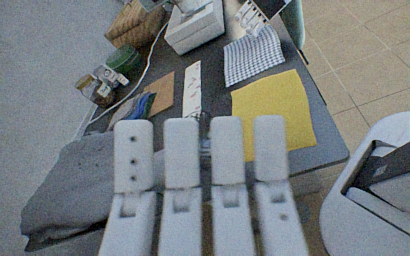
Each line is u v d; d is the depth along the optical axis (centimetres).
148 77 79.3
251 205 77.0
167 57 82.6
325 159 32.4
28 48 91.4
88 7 131.9
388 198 51.8
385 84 115.8
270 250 7.9
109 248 7.4
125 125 8.7
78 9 124.1
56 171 52.8
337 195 59.8
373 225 52.5
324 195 96.5
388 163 50.3
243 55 59.6
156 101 65.0
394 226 52.1
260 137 9.5
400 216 51.4
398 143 60.9
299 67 46.9
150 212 8.6
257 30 56.2
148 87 73.2
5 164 71.7
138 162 8.6
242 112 46.1
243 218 8.4
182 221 8.2
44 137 85.0
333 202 59.2
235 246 7.8
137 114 60.3
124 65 90.8
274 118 9.6
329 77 135.9
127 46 93.6
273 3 54.0
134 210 8.6
